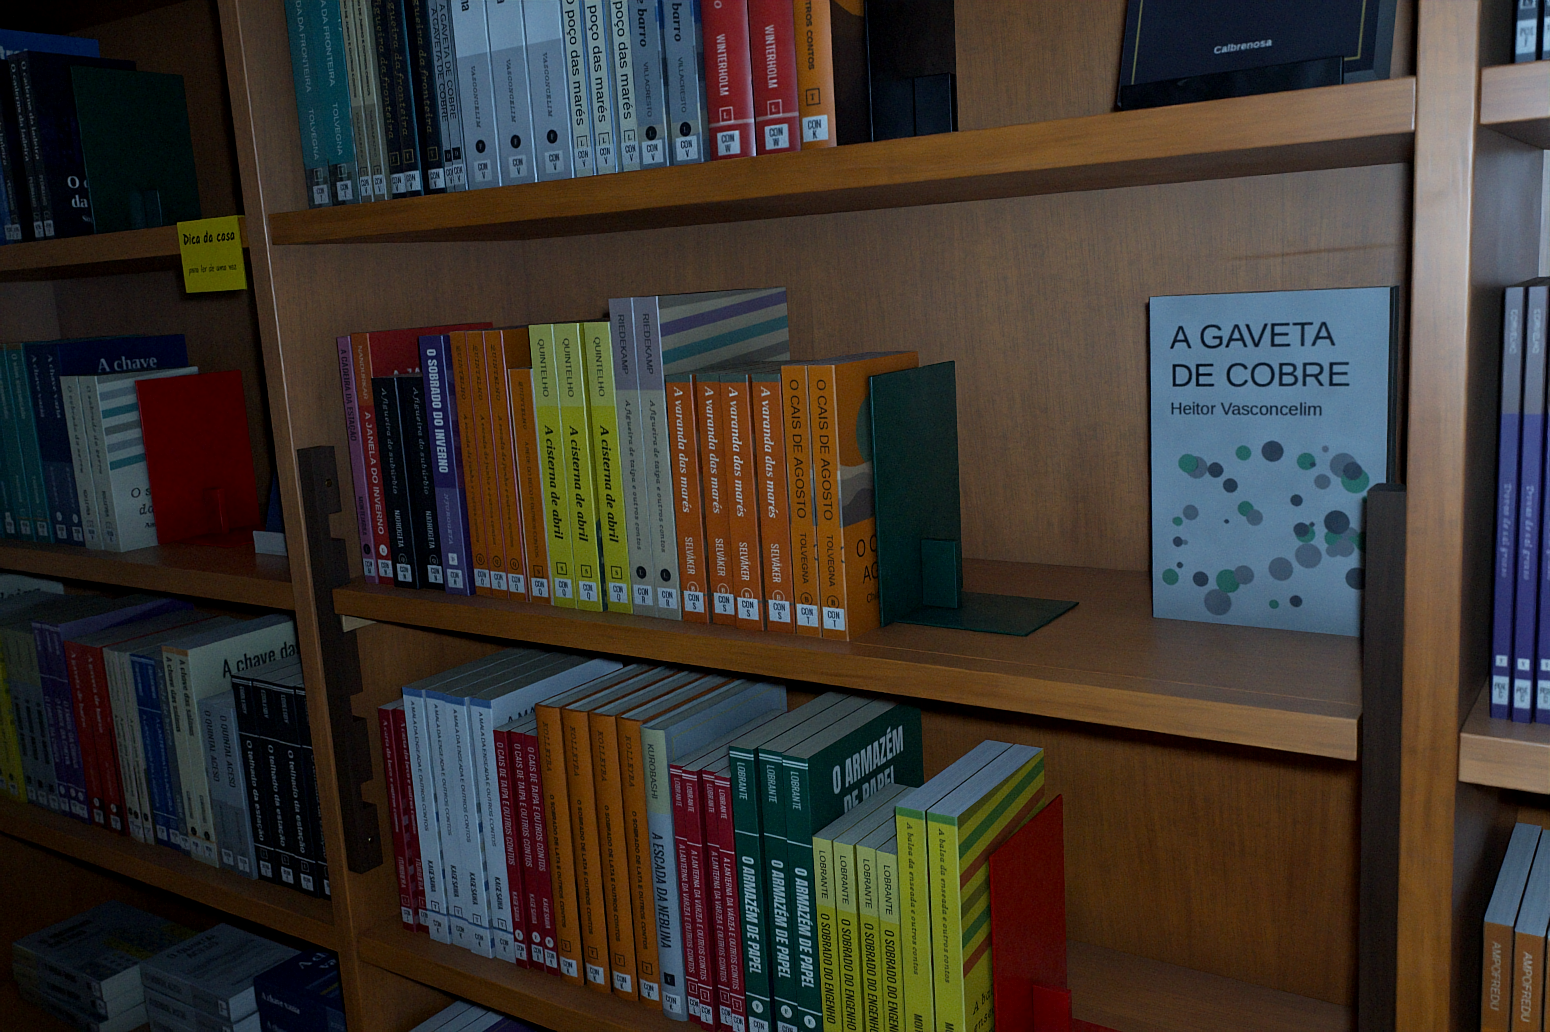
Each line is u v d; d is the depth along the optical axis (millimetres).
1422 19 606
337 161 1077
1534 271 828
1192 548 874
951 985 885
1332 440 814
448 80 991
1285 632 844
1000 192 944
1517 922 692
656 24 879
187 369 1414
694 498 936
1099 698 761
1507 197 705
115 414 1353
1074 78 991
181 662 1337
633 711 1037
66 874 1881
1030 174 760
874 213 1104
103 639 1457
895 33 865
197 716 1340
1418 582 650
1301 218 920
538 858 1098
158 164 1407
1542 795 901
